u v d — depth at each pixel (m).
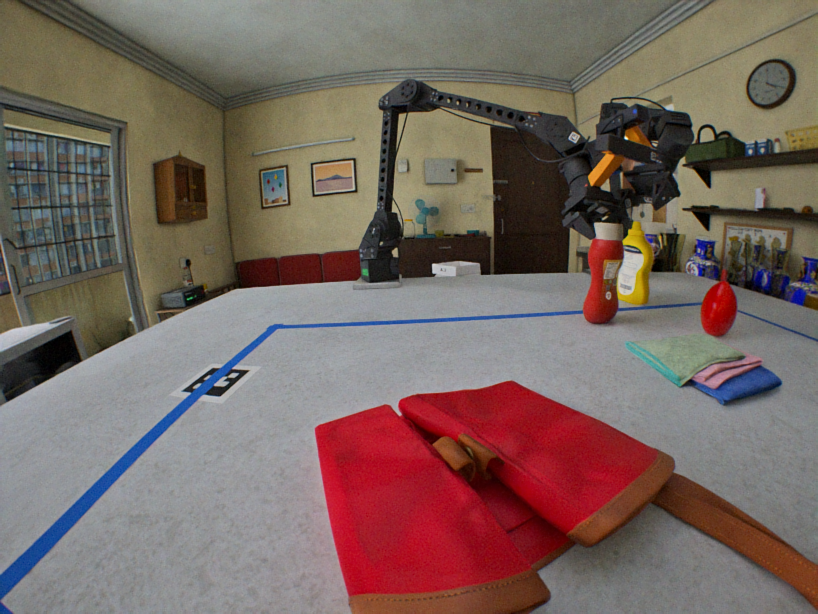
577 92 2.545
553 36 1.718
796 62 0.492
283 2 1.264
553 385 0.298
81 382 0.294
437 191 2.963
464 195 2.978
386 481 0.142
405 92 0.622
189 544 0.121
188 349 0.438
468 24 1.704
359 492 0.136
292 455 0.216
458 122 2.751
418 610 0.074
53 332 0.618
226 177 2.828
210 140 2.451
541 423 0.198
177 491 0.160
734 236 1.147
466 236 2.796
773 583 0.053
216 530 0.136
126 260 1.573
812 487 0.082
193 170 2.010
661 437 0.189
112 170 1.340
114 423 0.222
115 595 0.073
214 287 2.716
